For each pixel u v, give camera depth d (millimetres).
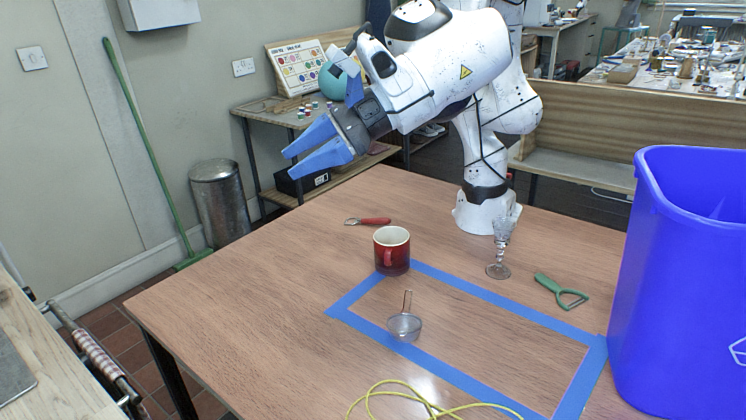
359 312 933
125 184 2141
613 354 740
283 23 2630
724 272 515
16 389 635
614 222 2622
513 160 1652
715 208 697
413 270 1051
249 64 2516
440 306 936
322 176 2774
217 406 1642
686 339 582
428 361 808
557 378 759
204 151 2446
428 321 899
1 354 699
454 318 902
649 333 615
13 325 767
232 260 1127
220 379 795
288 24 2661
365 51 473
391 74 490
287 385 777
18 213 1820
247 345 866
